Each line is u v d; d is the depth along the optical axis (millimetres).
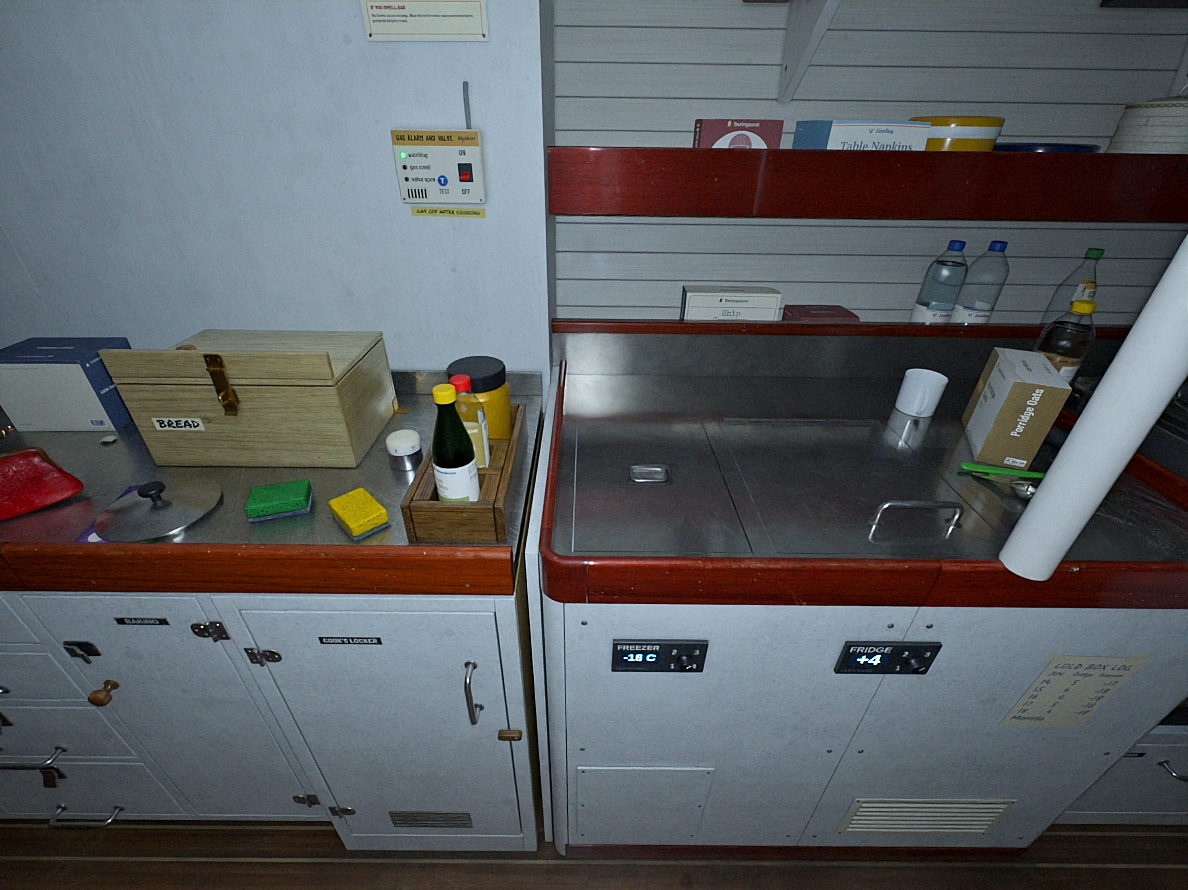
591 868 1196
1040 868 1206
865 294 1470
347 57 906
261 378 872
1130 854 1231
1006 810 1082
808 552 786
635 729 930
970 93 1299
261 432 925
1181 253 506
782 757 979
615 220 1402
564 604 819
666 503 886
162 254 1082
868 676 846
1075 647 806
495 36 890
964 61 1276
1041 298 1474
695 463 994
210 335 1048
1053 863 1214
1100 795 1207
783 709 896
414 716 927
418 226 1052
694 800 1058
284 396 887
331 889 1158
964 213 1143
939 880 1184
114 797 1129
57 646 856
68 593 789
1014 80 1289
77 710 954
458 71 916
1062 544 656
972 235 1415
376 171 999
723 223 1405
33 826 1256
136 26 884
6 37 892
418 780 1047
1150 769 1144
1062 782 1027
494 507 757
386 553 721
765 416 1161
